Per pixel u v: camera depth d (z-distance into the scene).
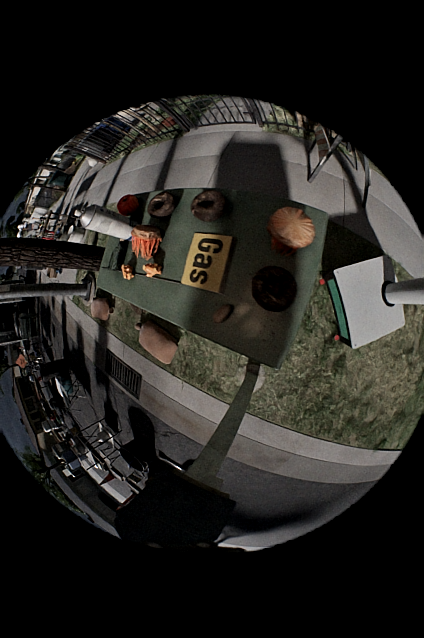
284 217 0.207
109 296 1.820
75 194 2.431
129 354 1.748
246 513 1.455
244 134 0.918
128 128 1.501
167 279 0.396
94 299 1.830
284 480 1.192
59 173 2.152
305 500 1.058
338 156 0.584
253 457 1.321
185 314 0.386
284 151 0.835
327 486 0.949
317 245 0.259
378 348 0.817
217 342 0.364
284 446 1.182
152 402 1.725
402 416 0.576
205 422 1.479
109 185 1.768
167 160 1.317
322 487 0.978
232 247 0.323
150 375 1.660
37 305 4.008
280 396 1.183
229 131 0.964
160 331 1.446
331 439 0.989
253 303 0.326
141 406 1.814
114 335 1.834
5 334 3.380
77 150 1.005
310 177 0.772
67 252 0.743
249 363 1.260
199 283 0.362
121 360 1.852
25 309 4.423
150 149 1.401
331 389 0.990
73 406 3.126
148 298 0.425
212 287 0.352
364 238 0.757
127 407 1.945
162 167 1.353
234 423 0.670
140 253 0.400
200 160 1.172
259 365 1.226
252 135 0.891
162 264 0.398
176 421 1.624
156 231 0.348
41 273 3.581
